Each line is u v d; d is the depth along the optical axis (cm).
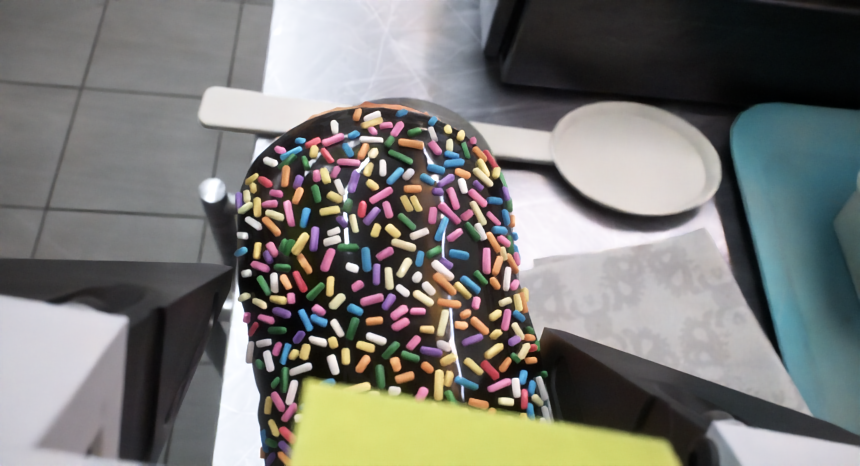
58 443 5.5
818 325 42.7
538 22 42.5
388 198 12.2
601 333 40.5
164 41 150.7
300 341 11.8
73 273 9.1
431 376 11.5
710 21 42.6
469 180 13.0
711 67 46.5
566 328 40.3
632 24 42.7
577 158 46.3
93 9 151.7
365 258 11.8
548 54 45.1
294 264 12.0
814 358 41.6
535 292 40.9
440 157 12.9
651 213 43.6
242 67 150.7
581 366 11.8
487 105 47.6
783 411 10.2
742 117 47.5
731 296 42.0
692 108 50.4
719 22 42.7
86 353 6.1
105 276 9.4
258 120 43.3
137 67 146.5
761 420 9.1
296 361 11.8
